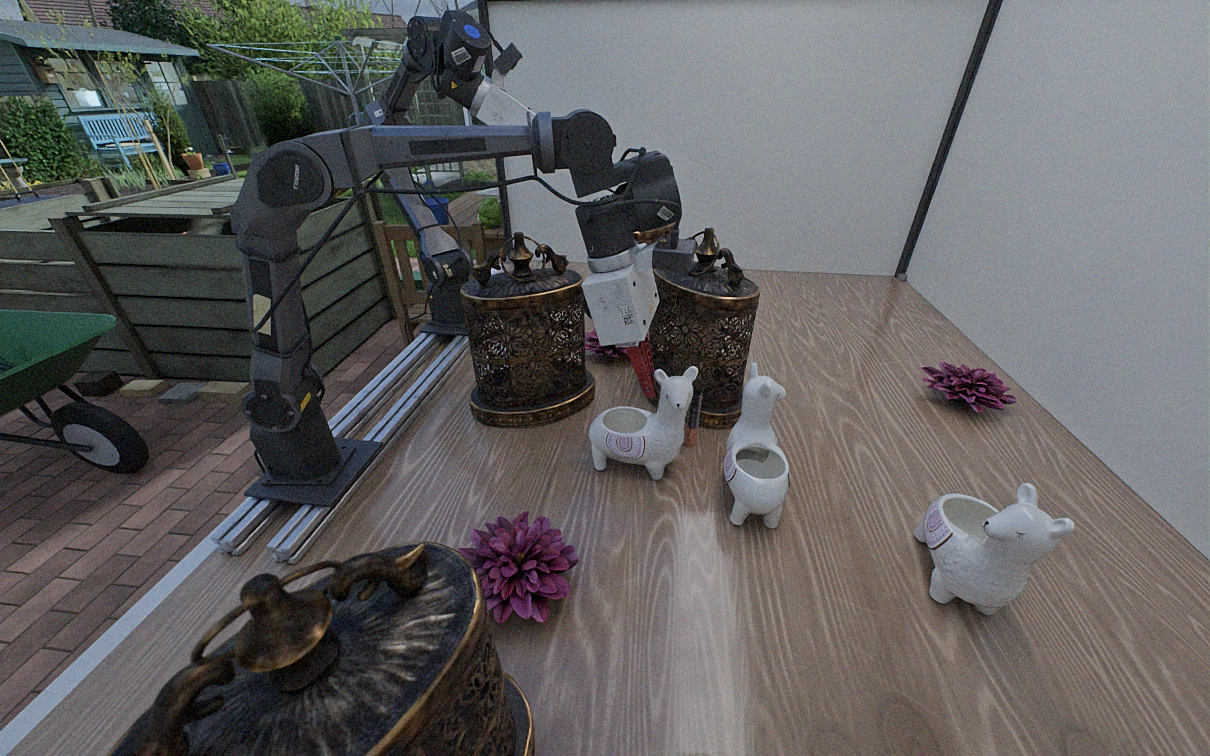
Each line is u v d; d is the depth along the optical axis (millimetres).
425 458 733
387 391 871
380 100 884
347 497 656
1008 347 925
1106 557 570
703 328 715
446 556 312
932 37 1092
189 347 2439
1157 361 642
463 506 649
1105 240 735
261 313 516
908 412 821
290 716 223
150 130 6744
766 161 1283
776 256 1412
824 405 841
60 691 458
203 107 10566
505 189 1424
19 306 2431
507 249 1519
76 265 2222
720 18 1137
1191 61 630
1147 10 697
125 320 2381
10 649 1348
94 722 432
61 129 7617
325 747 220
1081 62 807
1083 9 812
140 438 1864
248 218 459
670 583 546
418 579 278
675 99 1240
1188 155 624
